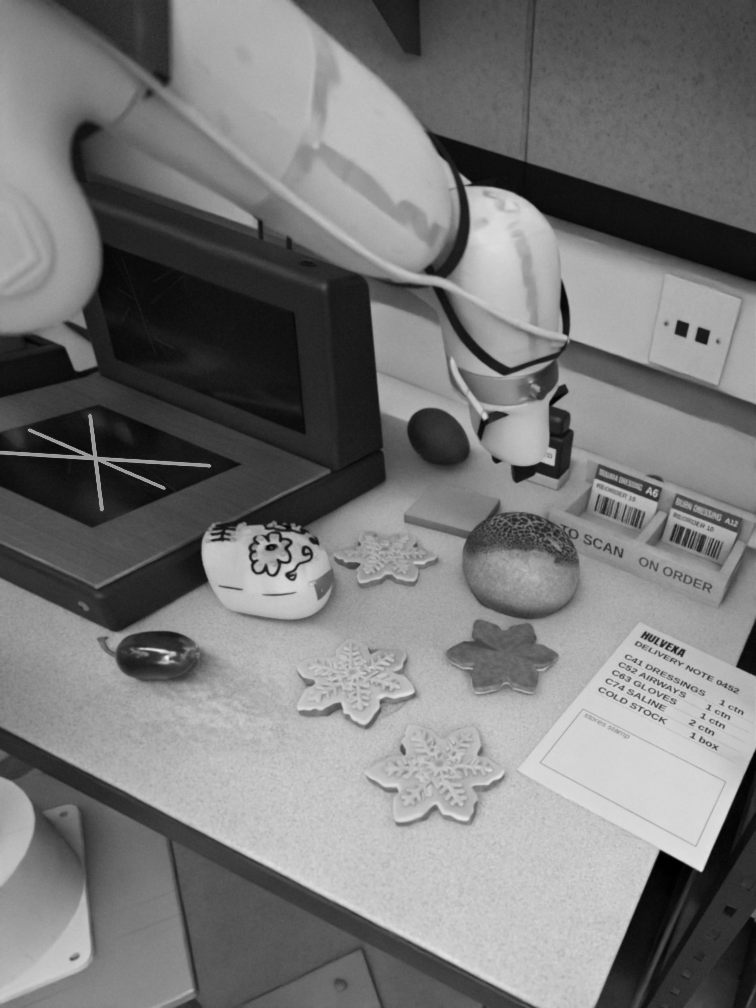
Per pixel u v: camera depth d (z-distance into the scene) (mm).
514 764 444
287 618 484
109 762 384
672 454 788
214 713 424
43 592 453
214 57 219
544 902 376
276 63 233
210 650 462
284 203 267
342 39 665
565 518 632
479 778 419
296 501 563
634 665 543
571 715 486
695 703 524
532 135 655
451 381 424
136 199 557
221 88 225
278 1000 1070
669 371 689
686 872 1263
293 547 457
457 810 399
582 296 675
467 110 663
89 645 443
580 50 599
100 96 215
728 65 567
